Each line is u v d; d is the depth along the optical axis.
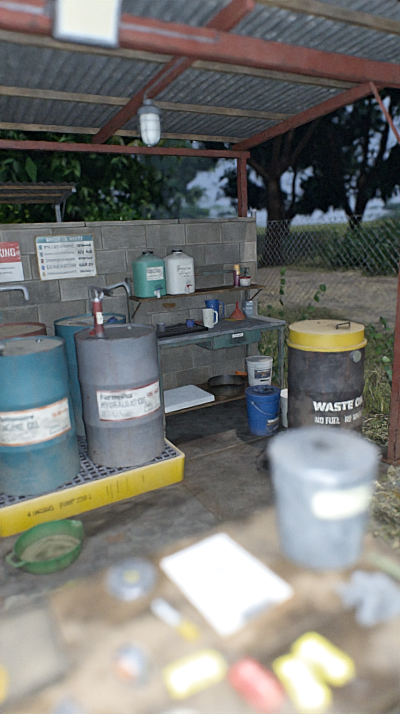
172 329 4.185
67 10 1.730
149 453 3.228
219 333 4.029
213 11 2.264
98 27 1.810
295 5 2.156
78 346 3.059
